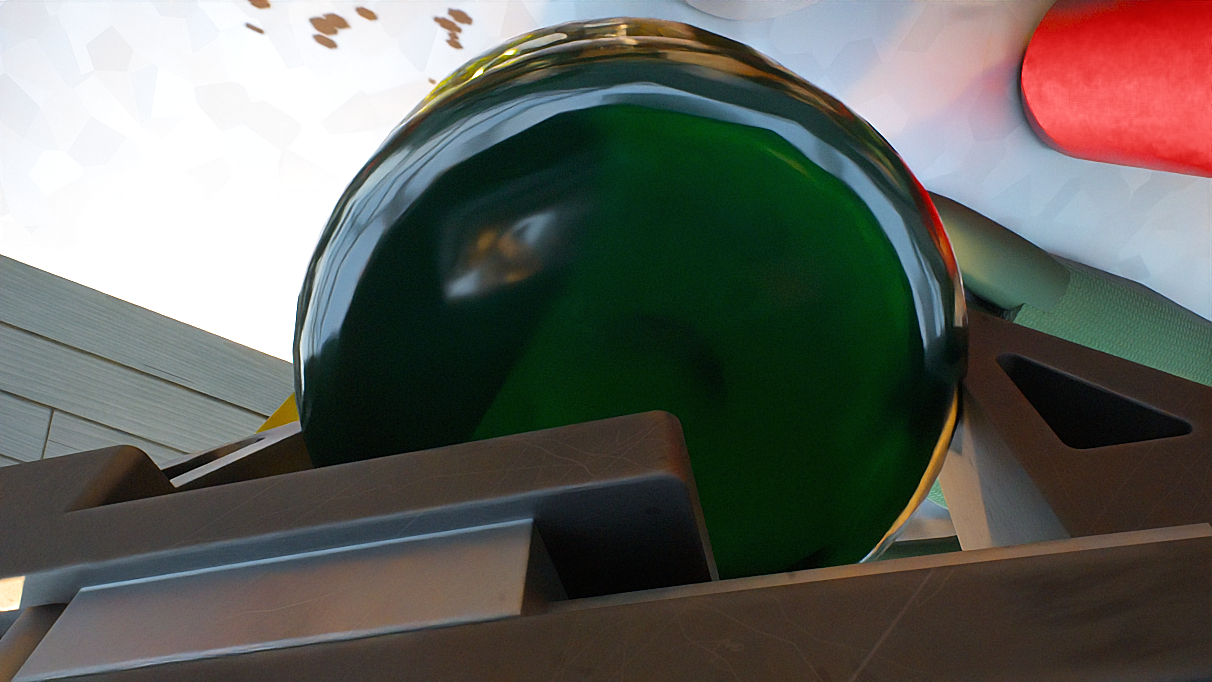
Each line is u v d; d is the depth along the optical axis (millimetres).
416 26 200
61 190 214
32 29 199
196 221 218
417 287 80
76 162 211
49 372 1156
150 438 1201
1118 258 227
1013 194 219
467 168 74
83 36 200
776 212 77
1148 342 212
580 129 73
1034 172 217
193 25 199
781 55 204
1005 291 210
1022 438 75
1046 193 219
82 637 54
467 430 86
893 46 204
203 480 79
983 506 86
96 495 66
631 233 78
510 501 51
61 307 1119
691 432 86
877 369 84
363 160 212
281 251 222
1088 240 225
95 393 1170
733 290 80
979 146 214
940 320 81
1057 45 189
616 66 71
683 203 77
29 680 52
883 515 90
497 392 84
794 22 201
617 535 53
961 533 97
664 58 71
